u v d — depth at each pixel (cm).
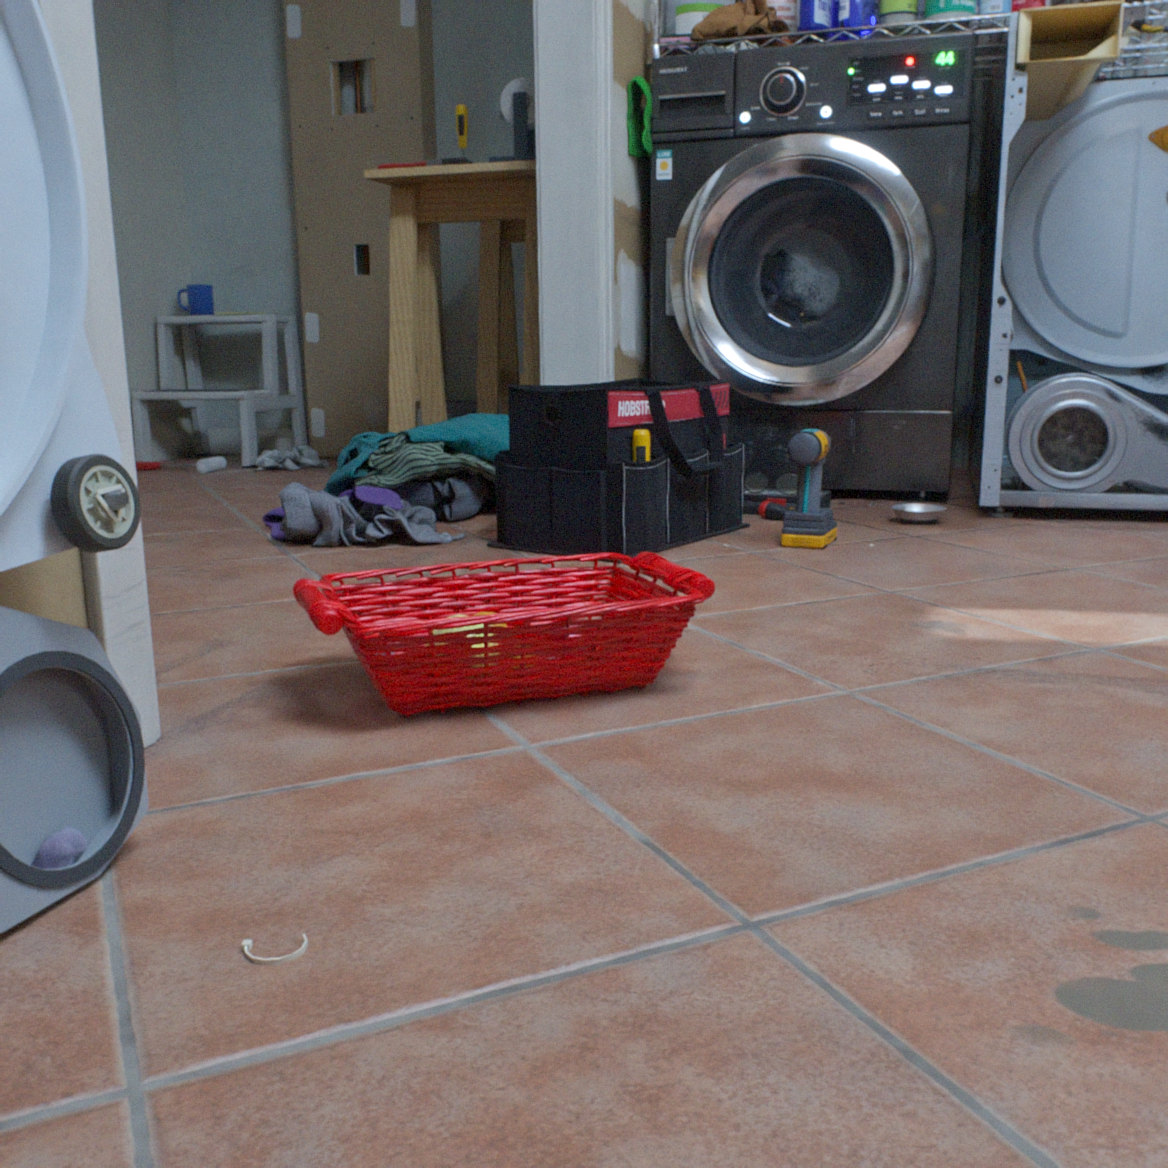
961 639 137.5
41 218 76.5
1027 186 267.9
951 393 247.9
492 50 335.7
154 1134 52.3
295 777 95.6
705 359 256.7
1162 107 256.8
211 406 387.9
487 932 70.0
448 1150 51.1
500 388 340.0
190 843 83.0
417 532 207.0
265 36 355.1
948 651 132.3
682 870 78.0
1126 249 263.7
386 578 177.4
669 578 121.7
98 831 81.3
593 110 228.7
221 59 360.9
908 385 250.1
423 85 335.5
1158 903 72.7
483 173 252.6
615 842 82.5
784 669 125.7
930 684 119.6
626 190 254.5
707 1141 51.5
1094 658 128.7
